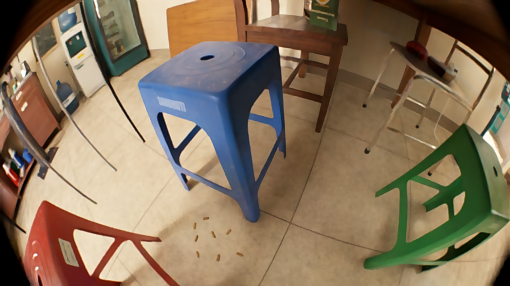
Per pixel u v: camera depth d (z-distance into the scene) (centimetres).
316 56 105.8
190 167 66.8
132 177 62.8
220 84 23.1
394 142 72.4
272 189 60.2
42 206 8.1
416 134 75.9
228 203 56.9
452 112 68.2
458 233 12.0
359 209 52.6
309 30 47.1
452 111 67.8
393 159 65.7
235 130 26.3
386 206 51.7
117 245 30.0
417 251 21.4
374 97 98.9
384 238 43.8
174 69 28.7
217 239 48.4
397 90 83.1
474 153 13.8
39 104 54.7
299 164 66.8
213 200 57.6
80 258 9.8
